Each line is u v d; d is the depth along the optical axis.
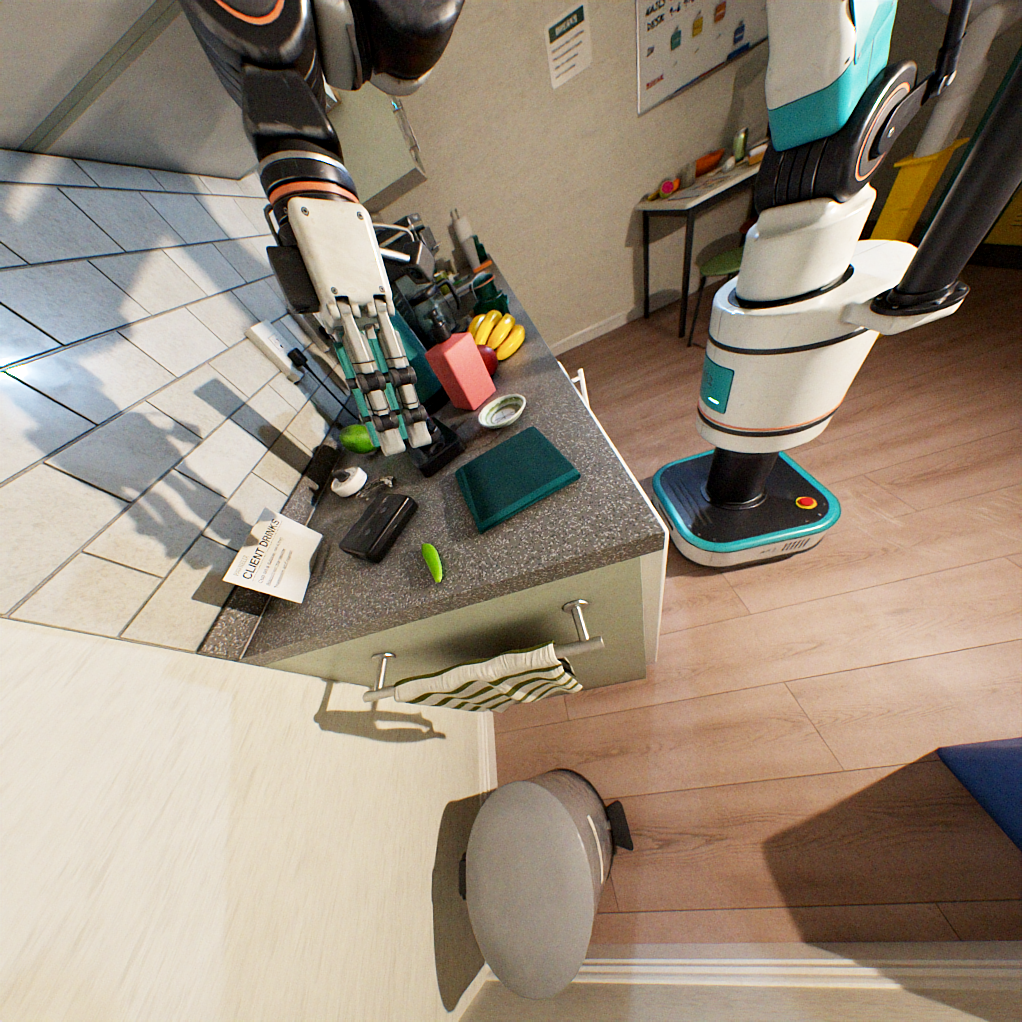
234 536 0.458
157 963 0.279
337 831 0.462
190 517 0.413
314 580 0.454
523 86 1.600
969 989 0.459
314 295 0.218
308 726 0.474
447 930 0.590
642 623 0.500
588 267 2.235
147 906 0.284
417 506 0.465
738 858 0.672
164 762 0.323
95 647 0.306
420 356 0.627
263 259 0.728
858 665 0.785
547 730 0.960
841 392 0.606
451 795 0.731
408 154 1.283
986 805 0.587
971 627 0.751
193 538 0.408
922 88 0.371
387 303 0.228
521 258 2.149
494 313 0.707
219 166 0.644
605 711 0.932
